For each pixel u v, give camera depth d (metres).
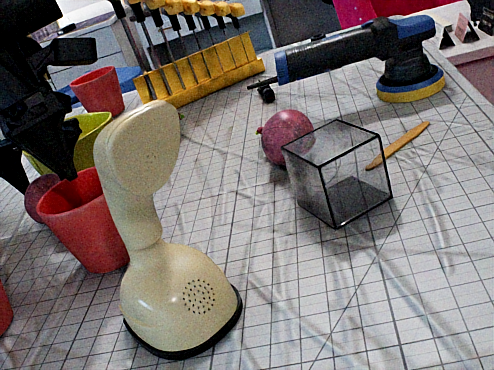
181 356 0.443
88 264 0.597
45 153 0.541
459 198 0.521
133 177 0.363
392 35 0.732
